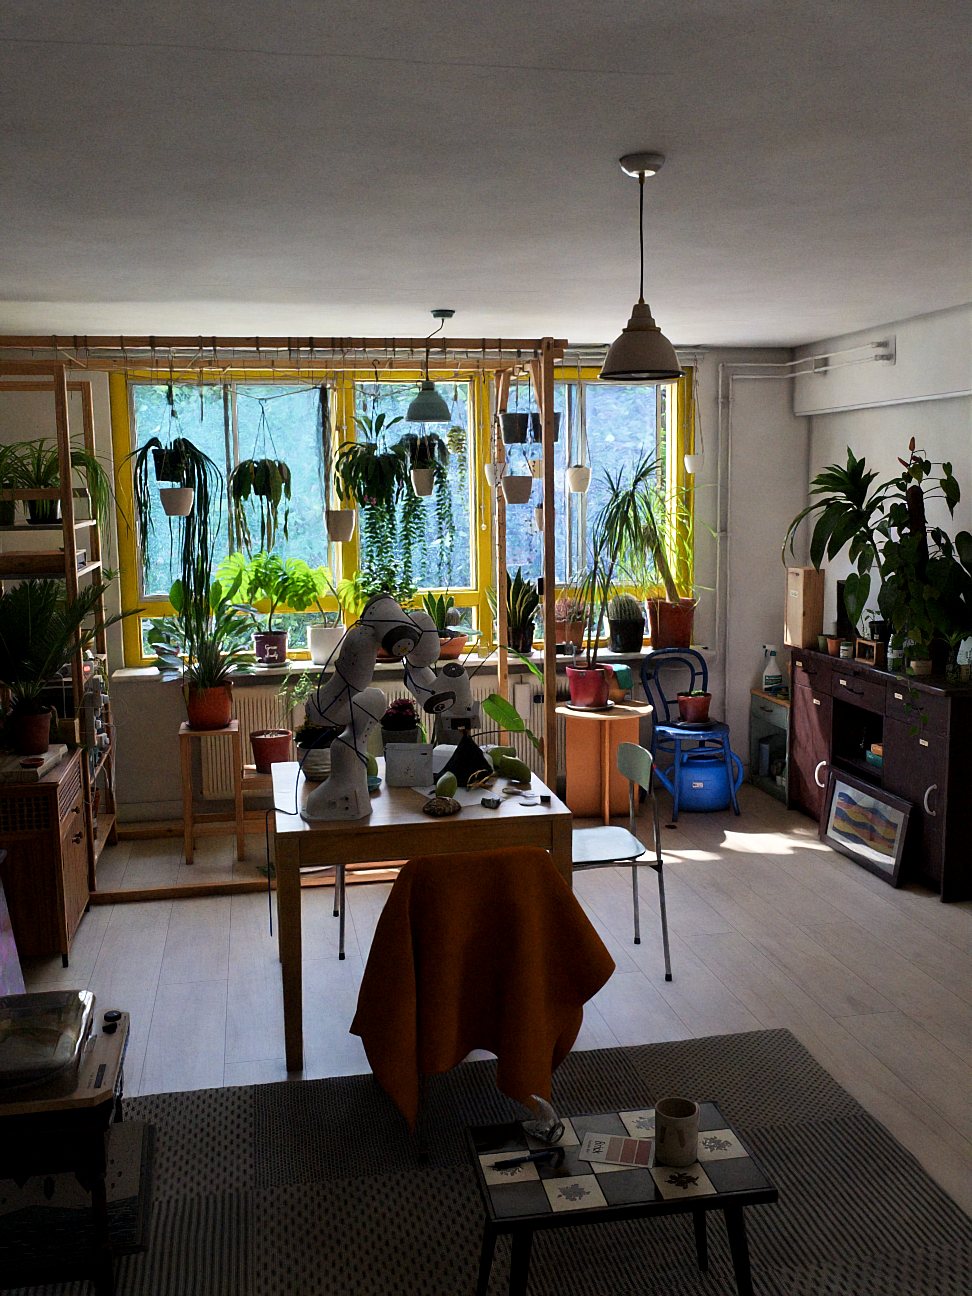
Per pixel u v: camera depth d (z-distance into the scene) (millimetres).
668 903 4993
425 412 5031
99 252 3670
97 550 5722
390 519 5553
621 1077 3530
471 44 1971
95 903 5086
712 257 3910
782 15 1863
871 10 1846
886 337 5700
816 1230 2794
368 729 3651
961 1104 3355
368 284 4346
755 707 6789
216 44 1952
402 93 2215
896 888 5129
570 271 4137
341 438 6318
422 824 3581
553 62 2062
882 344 5687
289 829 3528
